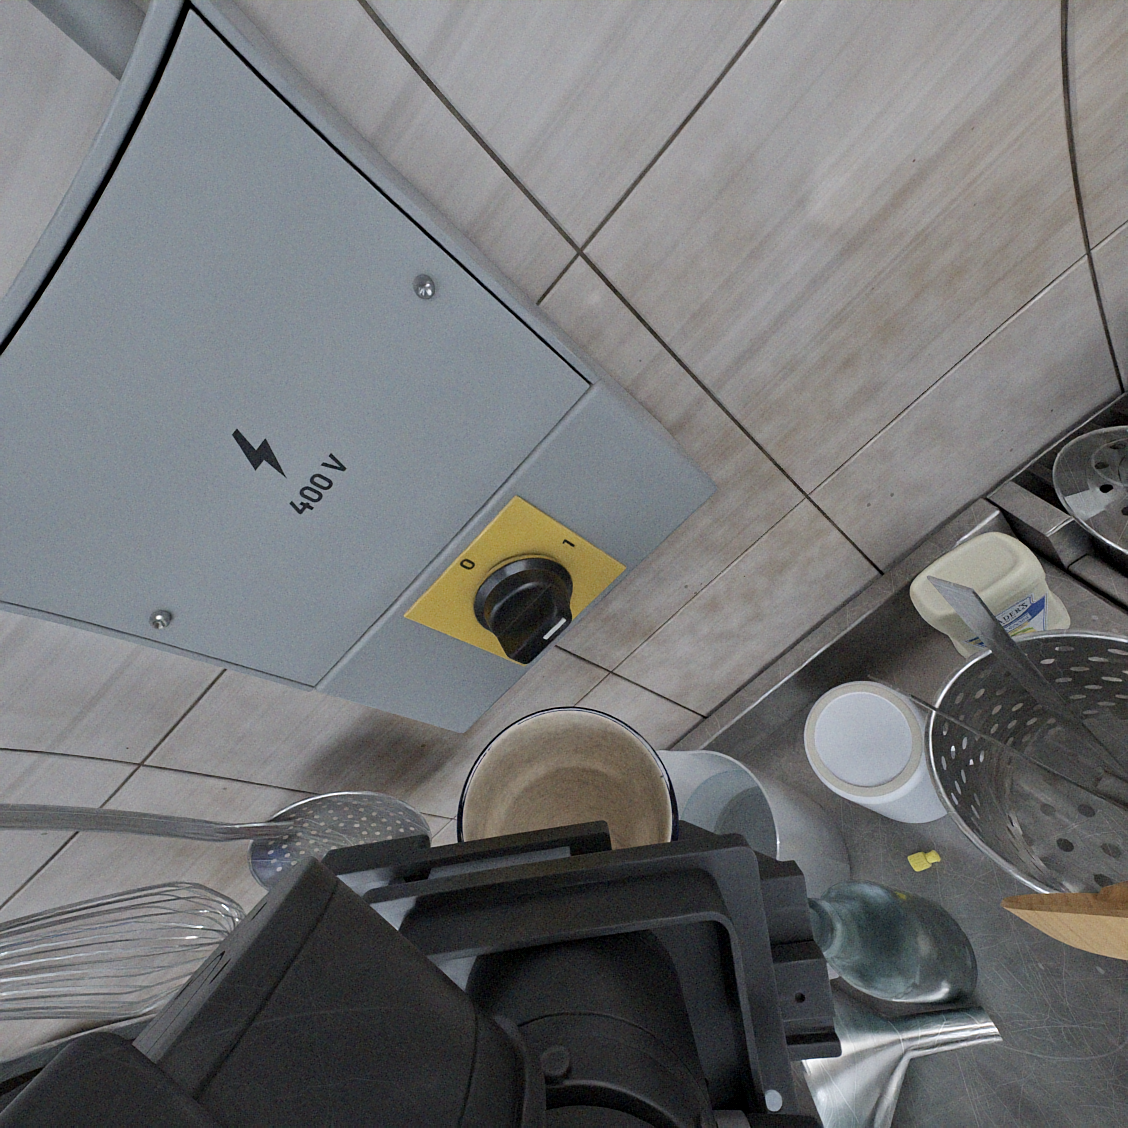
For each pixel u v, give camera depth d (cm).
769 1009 17.5
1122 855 44.6
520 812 29.3
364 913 10.1
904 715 47.3
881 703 48.7
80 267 19.7
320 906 9.4
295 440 24.7
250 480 25.1
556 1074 12.0
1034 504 50.6
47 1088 6.9
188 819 36.8
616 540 33.2
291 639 30.4
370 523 27.9
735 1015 16.6
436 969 10.6
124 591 26.3
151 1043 9.2
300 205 20.3
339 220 20.9
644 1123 11.7
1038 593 43.4
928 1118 46.3
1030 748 49.3
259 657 30.4
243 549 26.8
